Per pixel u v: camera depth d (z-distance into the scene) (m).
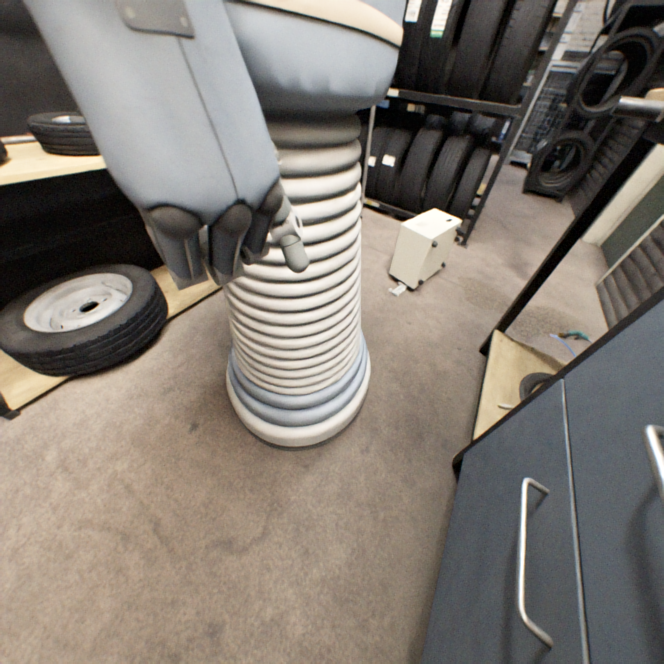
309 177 0.384
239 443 0.809
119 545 0.619
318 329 0.557
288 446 0.771
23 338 0.774
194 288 1.249
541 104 4.523
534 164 3.039
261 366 0.627
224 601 0.571
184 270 0.186
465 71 1.409
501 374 0.903
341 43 0.280
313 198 0.398
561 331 1.350
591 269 1.891
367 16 0.289
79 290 1.009
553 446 0.380
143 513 0.666
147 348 1.032
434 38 1.394
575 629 0.237
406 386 1.017
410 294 1.460
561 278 1.754
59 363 0.799
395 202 2.232
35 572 0.576
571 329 1.369
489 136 2.087
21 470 0.707
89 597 0.557
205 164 0.136
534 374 0.901
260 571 0.610
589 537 0.263
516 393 0.851
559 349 1.250
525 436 0.464
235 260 0.202
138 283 1.005
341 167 0.407
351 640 0.548
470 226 1.862
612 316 1.405
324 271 0.481
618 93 2.771
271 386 0.666
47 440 0.765
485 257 1.871
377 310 1.333
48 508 0.656
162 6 0.111
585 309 1.515
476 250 1.939
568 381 0.416
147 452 0.767
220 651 0.522
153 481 0.717
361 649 0.541
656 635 0.183
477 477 0.578
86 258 1.131
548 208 2.855
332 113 0.356
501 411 0.798
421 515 0.718
